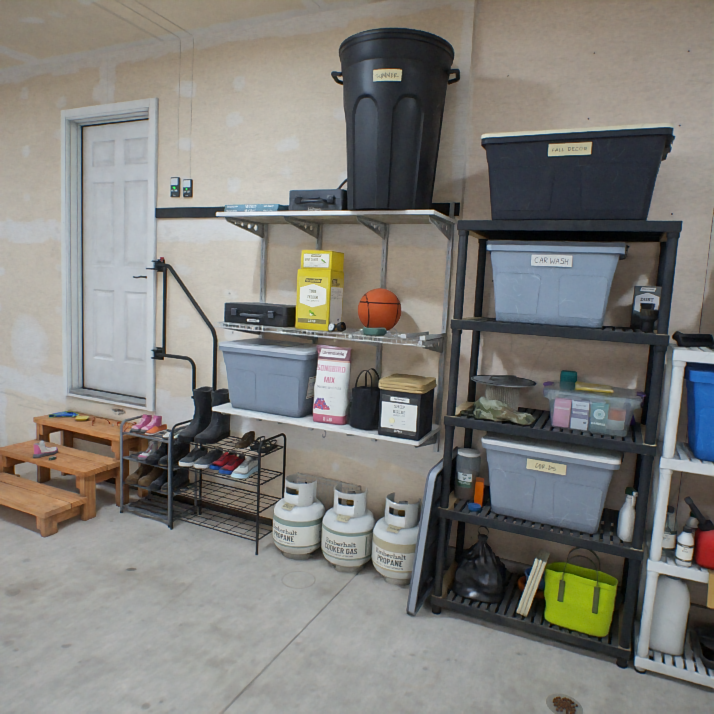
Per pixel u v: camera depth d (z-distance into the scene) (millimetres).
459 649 2537
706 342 2458
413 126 2618
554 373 2938
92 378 4471
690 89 2569
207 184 3711
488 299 3049
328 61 3268
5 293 4695
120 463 3764
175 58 3733
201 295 3813
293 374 3080
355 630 2642
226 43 3553
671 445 2297
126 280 4222
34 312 4558
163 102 3808
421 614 2800
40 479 4252
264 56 3445
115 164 4168
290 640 2543
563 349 2908
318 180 3363
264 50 3441
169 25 3521
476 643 2587
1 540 3326
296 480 3431
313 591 2963
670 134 2181
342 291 3125
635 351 2766
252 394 3228
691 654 2448
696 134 2575
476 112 2988
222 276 3725
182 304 3890
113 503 3962
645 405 2691
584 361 2870
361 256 3289
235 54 3532
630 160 2258
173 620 2644
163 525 3656
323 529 3194
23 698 2099
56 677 2222
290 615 2736
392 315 3000
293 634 2588
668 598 2416
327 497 3532
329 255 2971
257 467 3521
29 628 2519
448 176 3032
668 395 2555
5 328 4735
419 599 2823
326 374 3031
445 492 2731
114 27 3581
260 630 2605
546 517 2588
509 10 2871
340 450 3463
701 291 2624
